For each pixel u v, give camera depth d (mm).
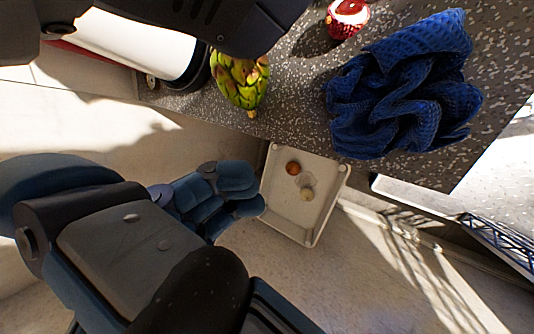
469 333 400
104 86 298
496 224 550
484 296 524
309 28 145
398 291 472
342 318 371
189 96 257
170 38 162
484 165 554
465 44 80
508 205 548
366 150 127
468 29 100
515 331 432
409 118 116
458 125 97
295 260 498
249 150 966
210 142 626
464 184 591
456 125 98
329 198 497
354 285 459
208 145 622
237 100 157
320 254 544
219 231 71
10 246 269
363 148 128
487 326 428
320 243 596
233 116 219
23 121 238
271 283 413
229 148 762
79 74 266
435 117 98
